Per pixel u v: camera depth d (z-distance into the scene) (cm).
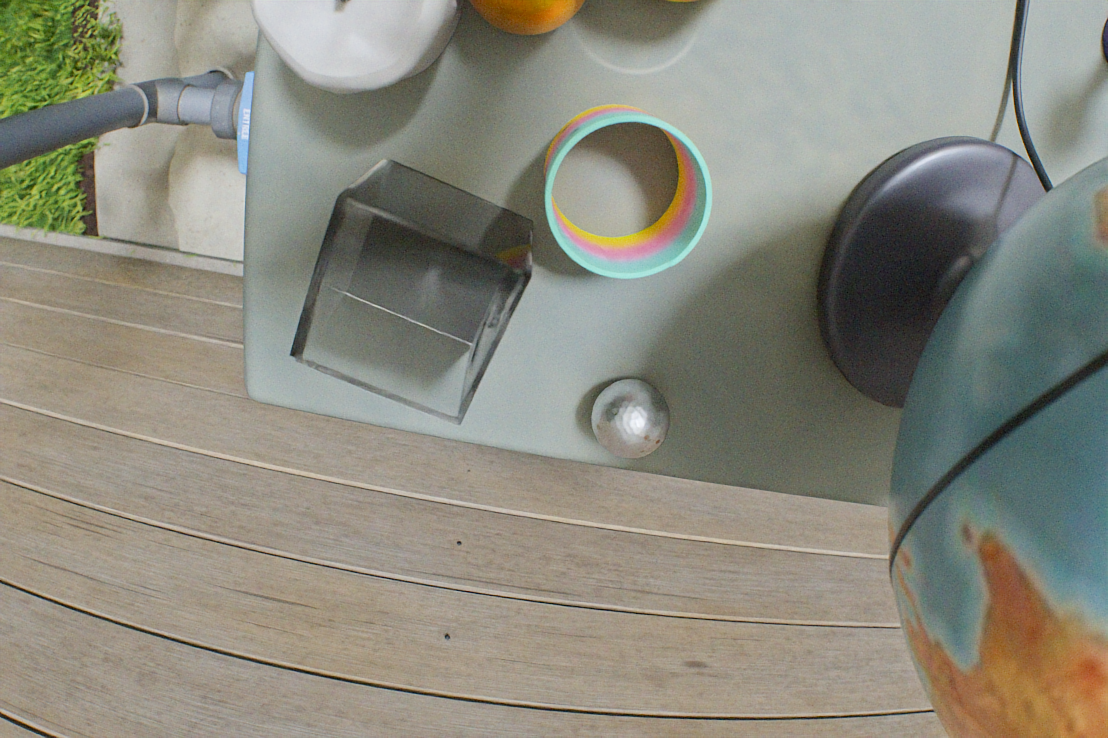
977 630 12.6
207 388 74.2
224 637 45.9
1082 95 26.0
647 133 28.0
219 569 51.6
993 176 26.8
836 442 37.4
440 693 47.4
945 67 26.0
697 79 26.7
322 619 50.5
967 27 24.8
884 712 53.3
